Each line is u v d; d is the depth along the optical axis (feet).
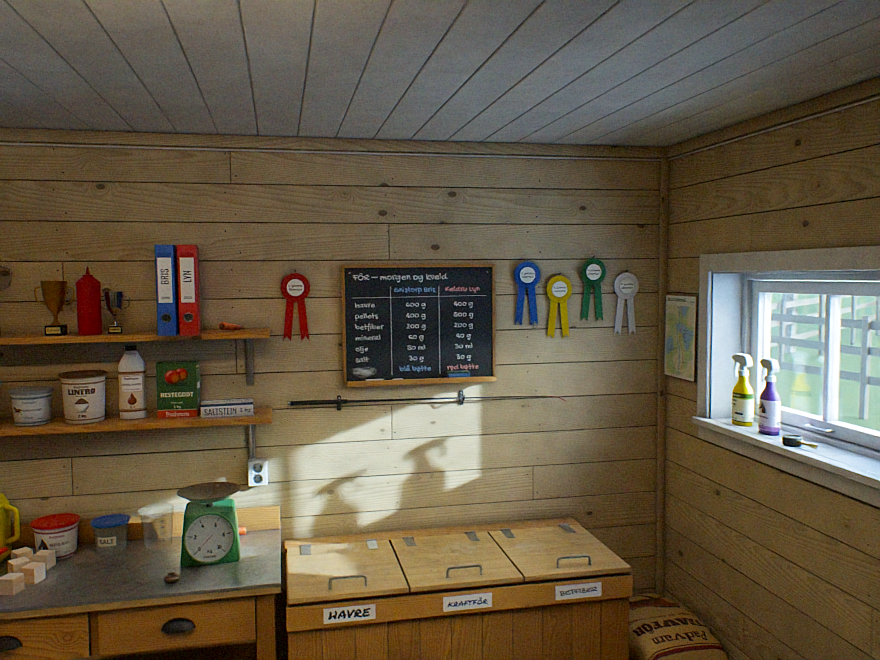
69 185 9.148
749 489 9.026
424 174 10.014
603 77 6.823
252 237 9.622
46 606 7.691
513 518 10.611
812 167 7.845
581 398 10.693
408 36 5.593
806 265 7.886
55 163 9.100
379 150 9.824
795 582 8.267
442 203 10.090
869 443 7.826
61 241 9.174
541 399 10.572
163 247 8.515
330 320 9.897
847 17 5.298
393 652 8.474
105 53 5.980
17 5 4.925
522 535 10.009
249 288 9.659
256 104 7.779
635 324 10.781
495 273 10.307
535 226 10.376
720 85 7.186
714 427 9.448
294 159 9.660
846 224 7.398
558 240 10.458
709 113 8.434
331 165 9.760
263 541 9.421
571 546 9.595
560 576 8.751
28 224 9.087
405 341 10.078
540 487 10.661
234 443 9.758
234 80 6.818
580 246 10.530
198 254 9.440
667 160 10.661
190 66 6.372
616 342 10.741
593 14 5.159
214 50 5.910
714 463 9.738
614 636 9.018
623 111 8.274
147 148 9.278
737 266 9.059
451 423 10.330
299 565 9.050
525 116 8.481
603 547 9.553
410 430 10.220
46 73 6.562
